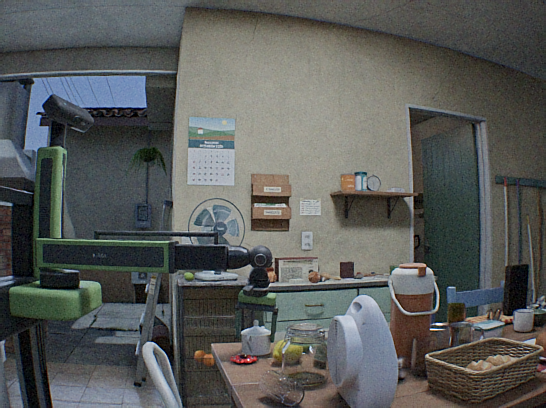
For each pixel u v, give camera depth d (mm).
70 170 6495
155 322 4390
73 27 2864
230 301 2701
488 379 772
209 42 2774
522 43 2916
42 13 2549
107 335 4402
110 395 2655
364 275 2774
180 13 2843
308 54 2941
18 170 3402
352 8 2764
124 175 6713
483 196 3345
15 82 3589
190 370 2641
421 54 3185
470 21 2727
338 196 2937
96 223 6567
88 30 2957
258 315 2500
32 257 1409
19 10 2427
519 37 2821
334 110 2964
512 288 1634
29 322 1259
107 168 6649
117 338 4307
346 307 2479
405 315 1107
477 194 3408
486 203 3321
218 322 2702
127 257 1235
